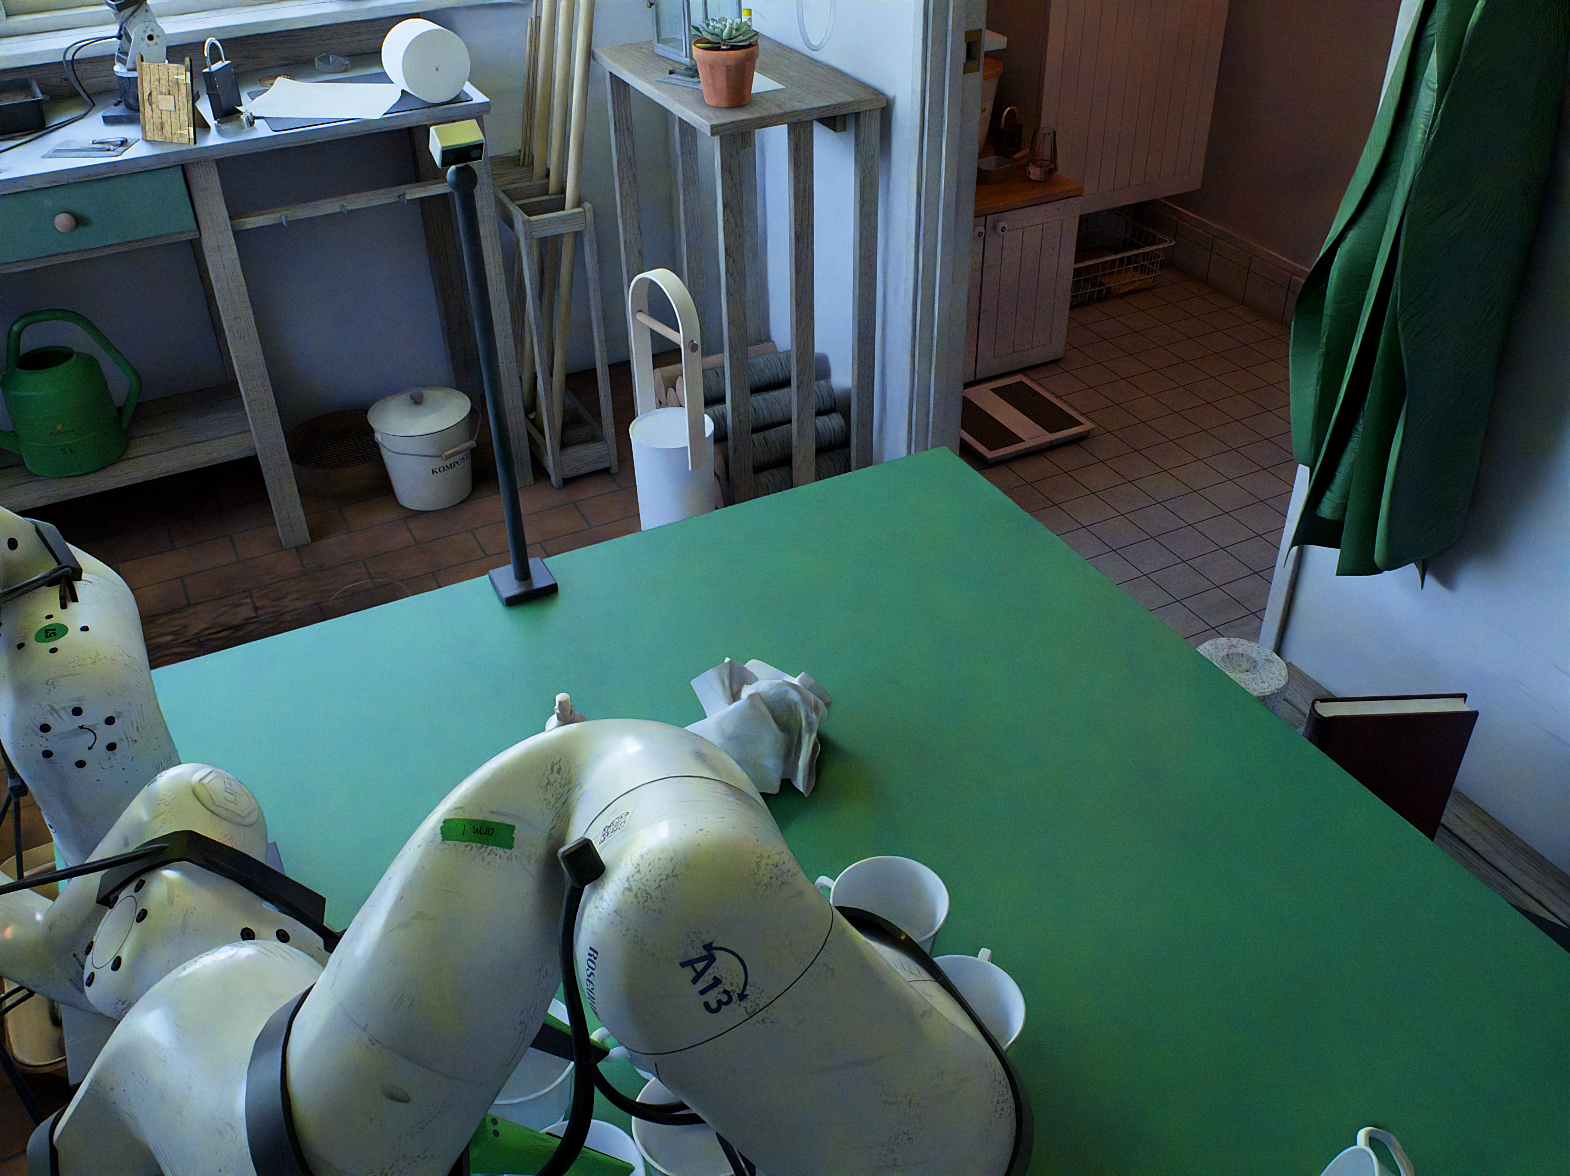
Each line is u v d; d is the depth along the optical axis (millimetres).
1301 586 1815
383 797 1259
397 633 1459
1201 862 1180
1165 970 1088
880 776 1272
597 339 2946
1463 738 1410
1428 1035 1034
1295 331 1615
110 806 931
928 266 2457
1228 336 3670
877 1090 475
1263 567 2802
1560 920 1481
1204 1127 976
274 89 2677
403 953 510
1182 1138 969
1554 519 1445
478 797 547
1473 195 1250
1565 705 1496
